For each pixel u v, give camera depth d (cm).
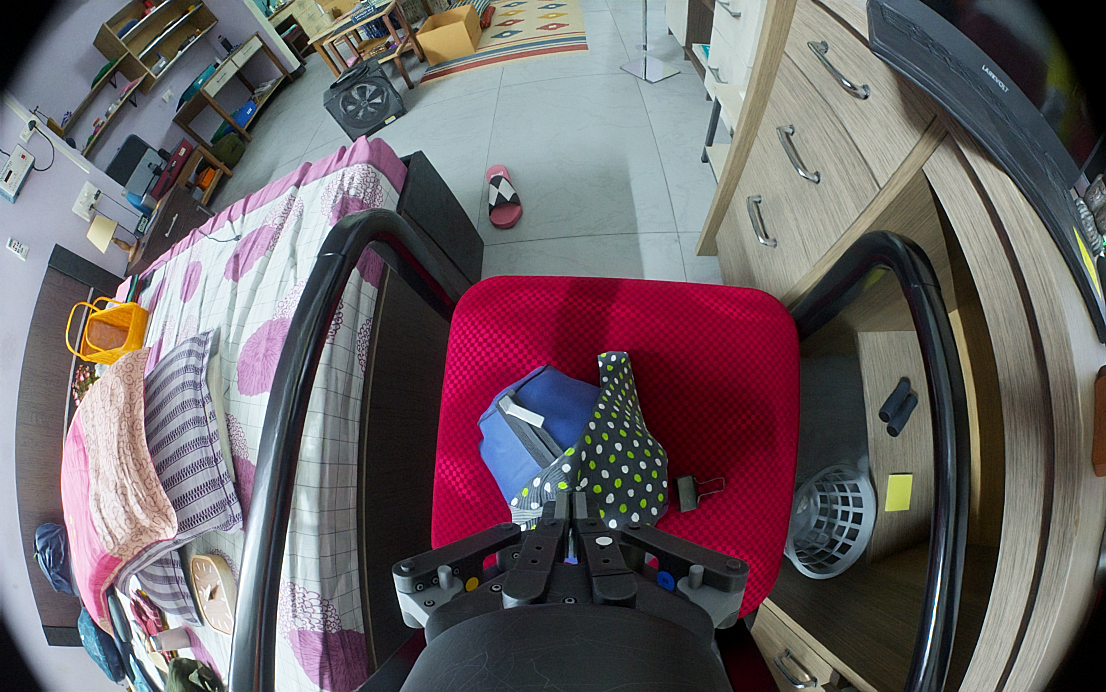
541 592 8.1
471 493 33.3
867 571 39.0
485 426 24.7
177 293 57.9
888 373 50.6
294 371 20.5
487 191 105.9
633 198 95.7
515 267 95.7
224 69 126.8
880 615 24.4
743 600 26.0
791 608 37.5
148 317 61.8
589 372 34.7
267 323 44.0
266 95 184.6
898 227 22.9
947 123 8.8
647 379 33.5
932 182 14.0
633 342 34.6
